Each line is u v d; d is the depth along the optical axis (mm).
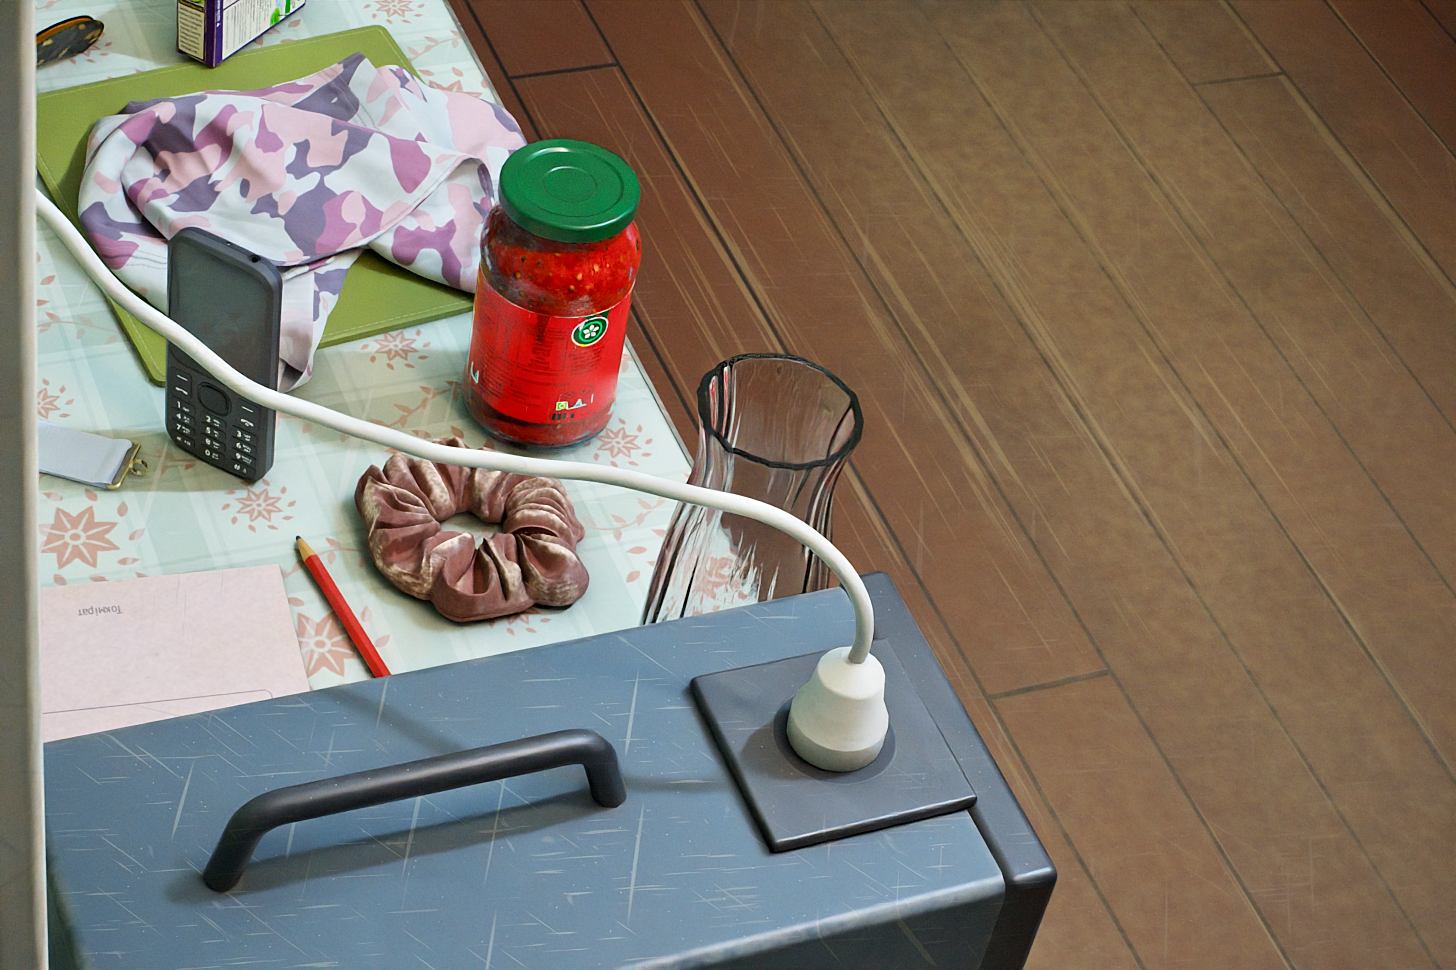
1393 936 2301
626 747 1065
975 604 2490
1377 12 3210
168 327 998
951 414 2651
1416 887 2339
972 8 3099
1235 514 2614
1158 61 3081
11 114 442
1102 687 2444
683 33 2994
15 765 546
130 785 1020
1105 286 2809
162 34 1640
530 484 1404
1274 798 2385
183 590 1349
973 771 1078
